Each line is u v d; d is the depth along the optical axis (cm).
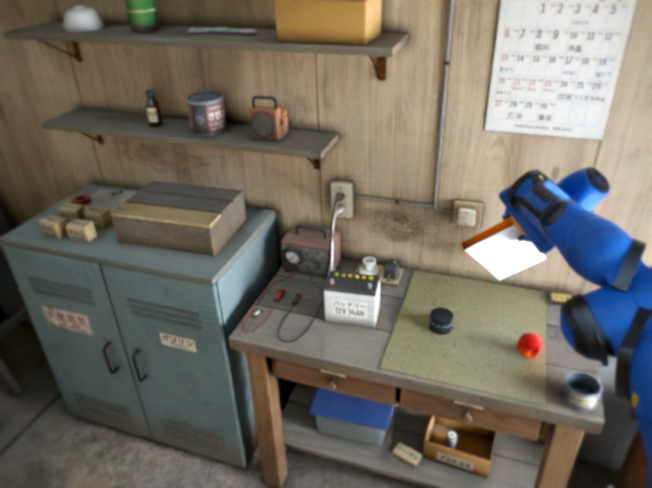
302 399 208.7
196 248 163.5
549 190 110.3
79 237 172.4
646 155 140.3
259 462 204.8
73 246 170.9
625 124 138.3
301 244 174.9
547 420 131.3
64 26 161.9
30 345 265.4
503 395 133.7
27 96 201.4
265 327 158.9
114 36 153.2
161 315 168.3
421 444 189.5
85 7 162.8
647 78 131.5
